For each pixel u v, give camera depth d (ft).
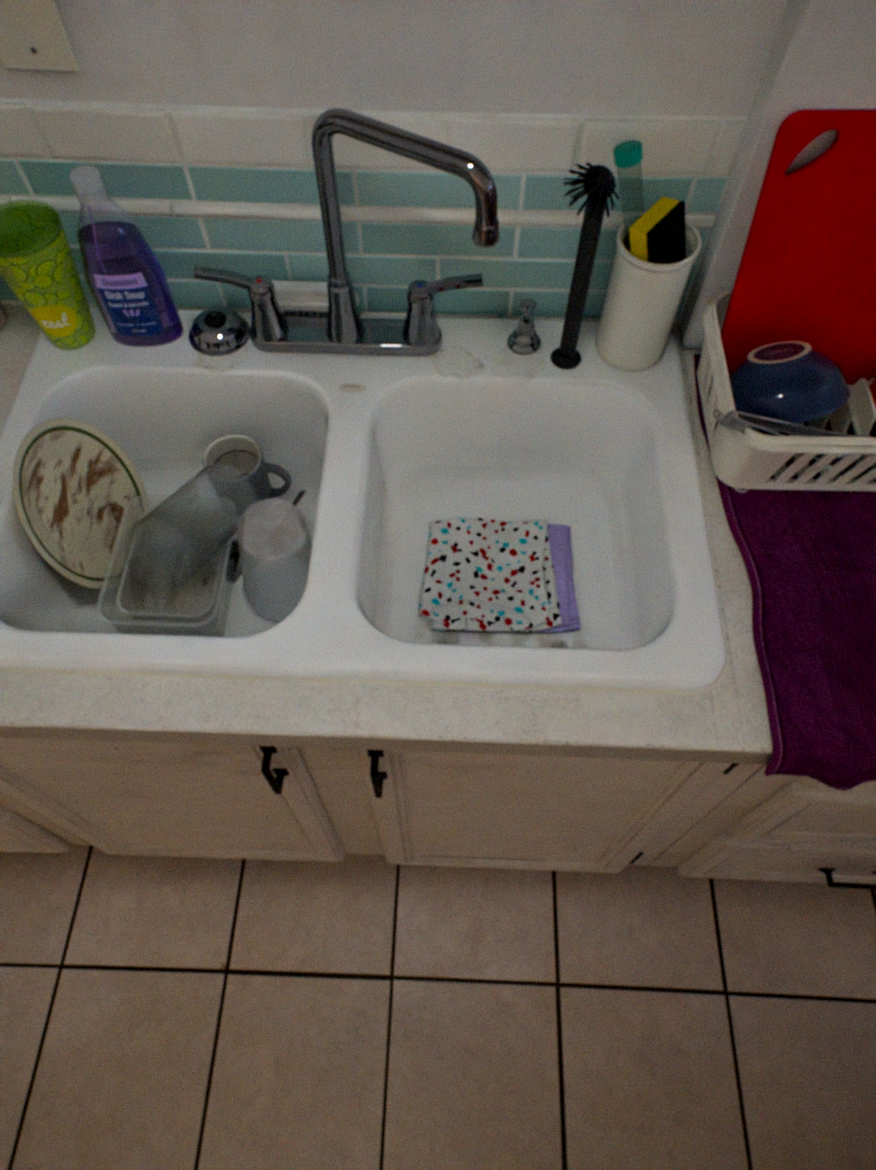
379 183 3.223
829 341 3.341
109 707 2.830
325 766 3.565
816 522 3.196
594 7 2.697
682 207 3.021
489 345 3.610
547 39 2.784
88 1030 4.976
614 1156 4.666
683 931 5.246
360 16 2.745
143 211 3.355
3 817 4.435
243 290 3.703
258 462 3.657
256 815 4.213
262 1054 4.909
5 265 3.144
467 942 5.212
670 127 2.991
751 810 3.915
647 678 2.820
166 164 3.198
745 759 2.823
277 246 3.493
